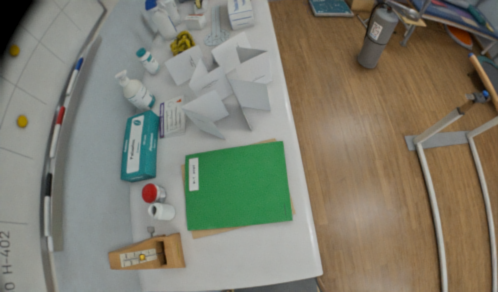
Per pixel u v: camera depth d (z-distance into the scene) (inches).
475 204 58.33
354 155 60.39
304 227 21.37
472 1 62.54
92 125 15.26
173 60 21.58
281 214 21.11
